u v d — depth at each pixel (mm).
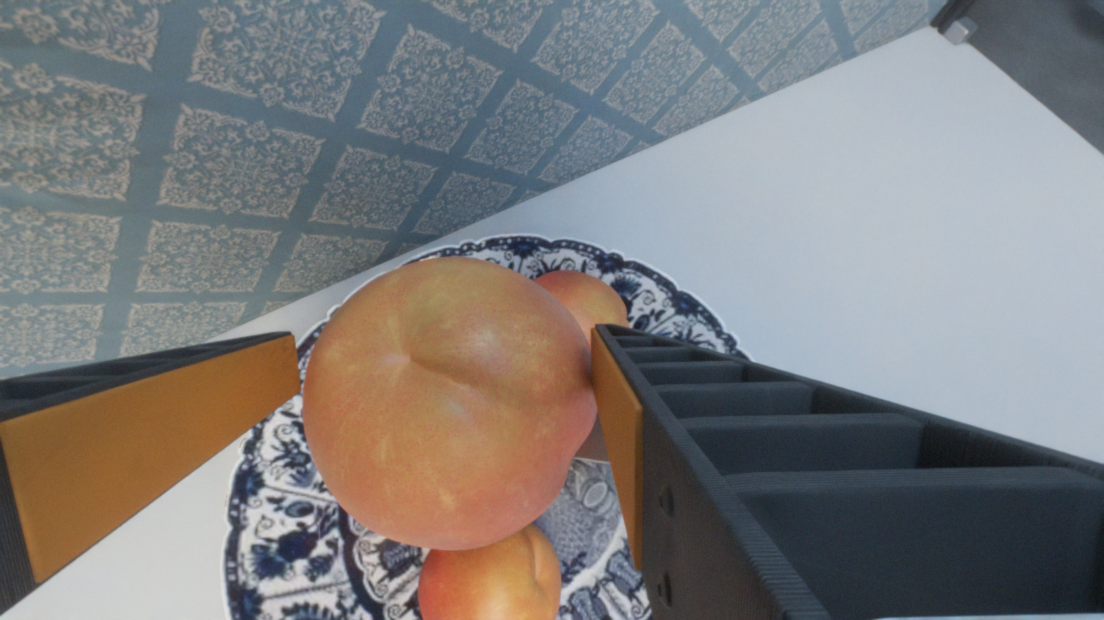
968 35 521
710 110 478
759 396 65
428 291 116
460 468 103
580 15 310
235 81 245
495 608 248
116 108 230
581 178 468
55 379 80
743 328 407
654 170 471
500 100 339
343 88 276
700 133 487
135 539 351
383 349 112
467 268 124
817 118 493
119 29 205
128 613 333
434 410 103
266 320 415
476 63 304
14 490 62
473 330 110
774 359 397
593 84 369
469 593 251
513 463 108
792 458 51
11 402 66
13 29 190
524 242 358
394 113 306
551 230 446
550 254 360
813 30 446
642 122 441
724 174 468
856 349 399
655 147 481
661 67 390
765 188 461
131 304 337
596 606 318
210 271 346
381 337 113
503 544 267
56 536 66
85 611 334
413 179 364
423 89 302
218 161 277
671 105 440
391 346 113
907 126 488
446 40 281
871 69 518
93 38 204
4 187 236
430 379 108
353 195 349
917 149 477
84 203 261
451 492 104
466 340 108
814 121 492
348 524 327
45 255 276
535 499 116
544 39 313
